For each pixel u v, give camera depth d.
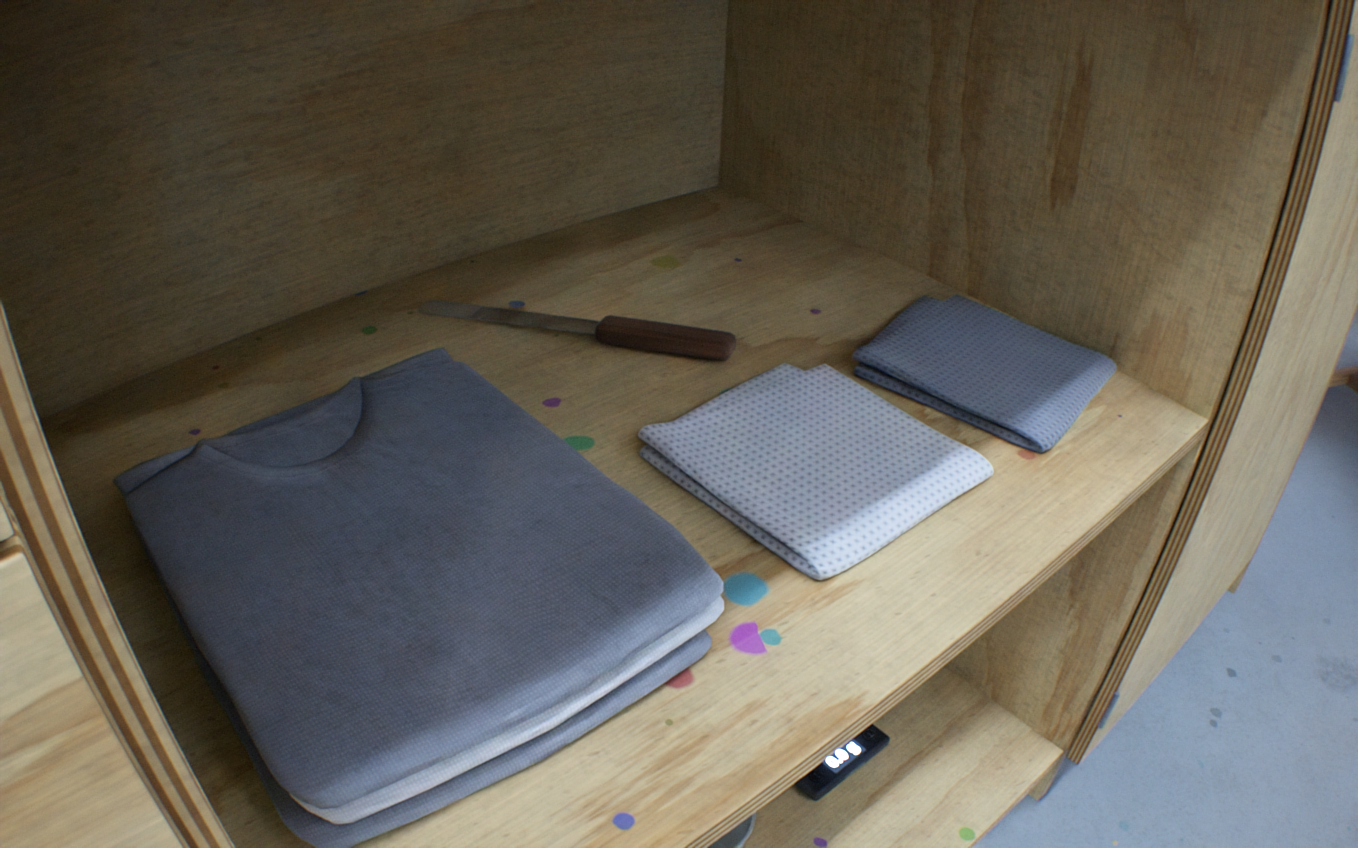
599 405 0.643
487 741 0.393
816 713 0.449
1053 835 0.946
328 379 0.661
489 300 0.757
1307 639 1.172
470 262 0.813
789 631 0.490
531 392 0.653
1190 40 0.550
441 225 0.788
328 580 0.443
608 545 0.461
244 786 0.398
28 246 0.551
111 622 0.165
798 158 0.880
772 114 0.879
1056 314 0.743
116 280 0.614
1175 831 0.942
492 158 0.786
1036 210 0.715
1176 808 0.966
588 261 0.818
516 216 0.835
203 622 0.410
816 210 0.893
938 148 0.759
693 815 0.403
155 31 0.535
